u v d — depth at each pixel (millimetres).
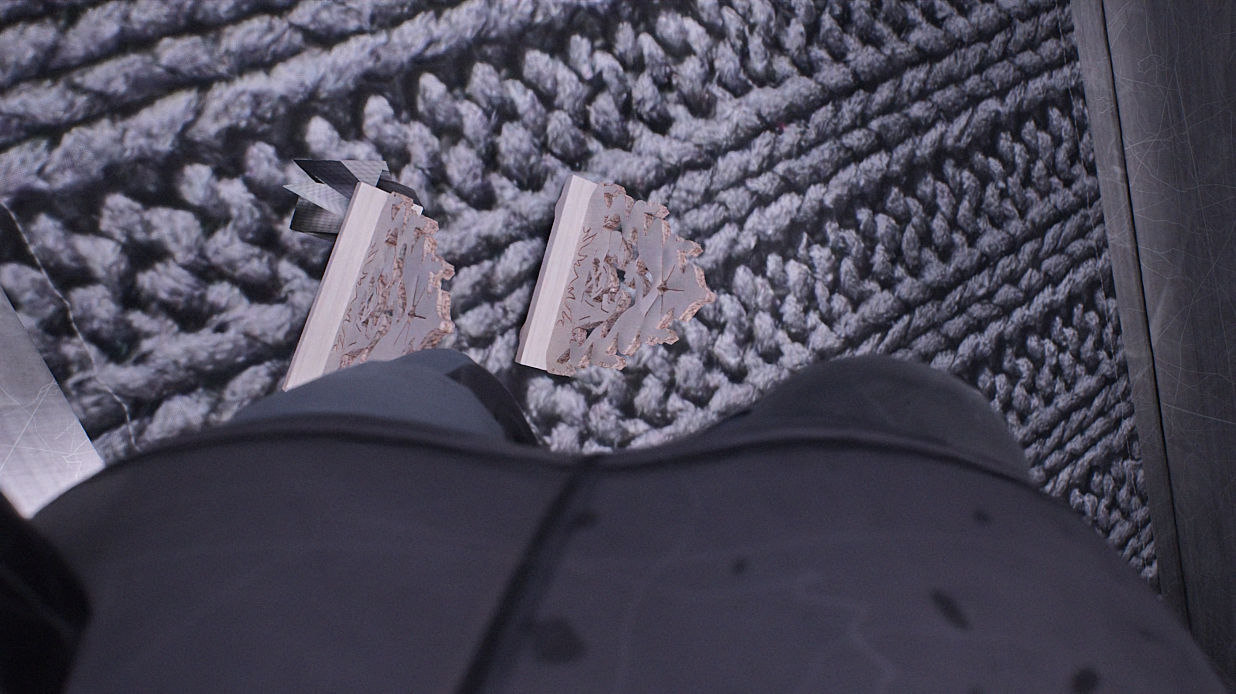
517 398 277
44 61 206
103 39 211
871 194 342
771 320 325
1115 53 404
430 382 69
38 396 214
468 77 257
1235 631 483
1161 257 427
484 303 268
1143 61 395
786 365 331
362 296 226
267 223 233
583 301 256
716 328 312
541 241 275
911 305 360
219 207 228
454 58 254
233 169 228
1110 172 419
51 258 211
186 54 220
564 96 273
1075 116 399
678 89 293
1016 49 374
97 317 217
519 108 266
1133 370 448
